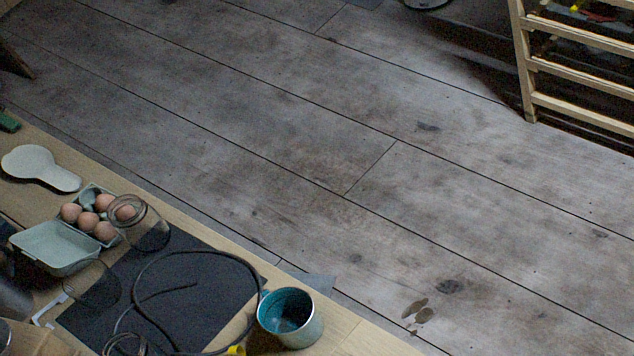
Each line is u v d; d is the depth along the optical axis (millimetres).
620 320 2203
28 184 1784
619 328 2191
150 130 3082
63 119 3239
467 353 2252
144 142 3052
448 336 2296
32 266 1642
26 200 1757
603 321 2213
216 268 1528
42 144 1850
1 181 1811
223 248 1553
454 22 3031
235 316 1457
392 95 2889
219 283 1506
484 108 2753
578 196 2463
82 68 3403
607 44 2131
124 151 3049
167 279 1540
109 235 1585
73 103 3282
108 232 1582
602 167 2503
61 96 3326
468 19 3024
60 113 3265
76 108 3260
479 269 2397
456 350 2265
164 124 3083
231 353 1335
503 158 2612
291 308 1429
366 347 1359
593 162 2521
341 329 1390
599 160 2520
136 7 3561
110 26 3525
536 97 2532
